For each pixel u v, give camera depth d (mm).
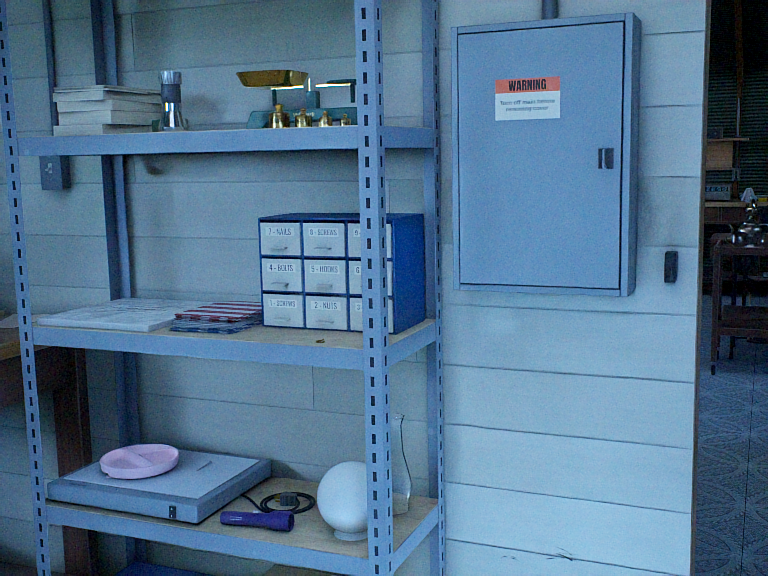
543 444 1994
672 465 1890
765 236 5193
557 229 1794
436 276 1982
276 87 1966
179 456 2272
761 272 8129
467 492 2081
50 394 2540
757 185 8255
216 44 2176
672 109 1793
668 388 1871
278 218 1927
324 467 2222
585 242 1776
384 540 1763
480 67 1809
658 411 1886
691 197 1802
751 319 5268
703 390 4954
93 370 2467
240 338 1854
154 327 1959
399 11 1985
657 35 1787
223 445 2332
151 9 2234
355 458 2185
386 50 2009
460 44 1819
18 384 2217
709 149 8260
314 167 2119
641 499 1925
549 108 1767
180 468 2184
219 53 2176
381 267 1695
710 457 3878
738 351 5887
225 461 2226
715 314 5210
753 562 2892
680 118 1789
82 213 2407
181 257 2302
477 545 2090
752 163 8247
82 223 2411
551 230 1799
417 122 2004
